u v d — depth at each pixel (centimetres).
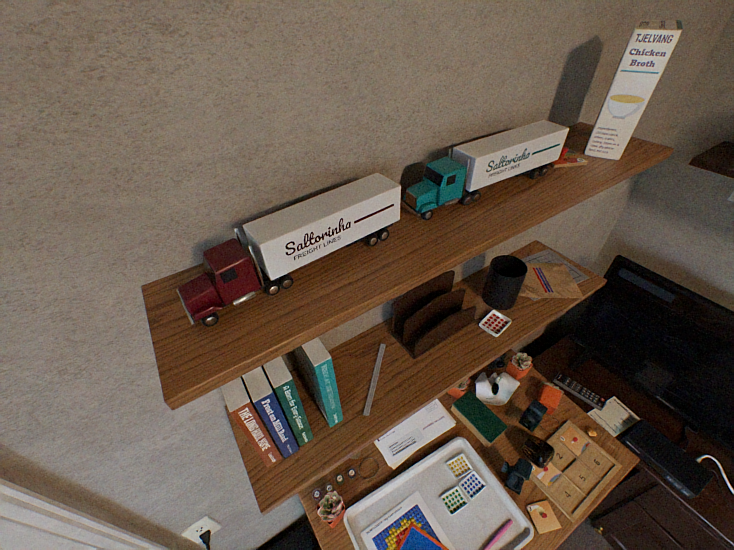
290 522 123.9
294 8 35.7
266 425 49.5
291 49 37.7
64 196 34.3
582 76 67.7
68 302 40.2
